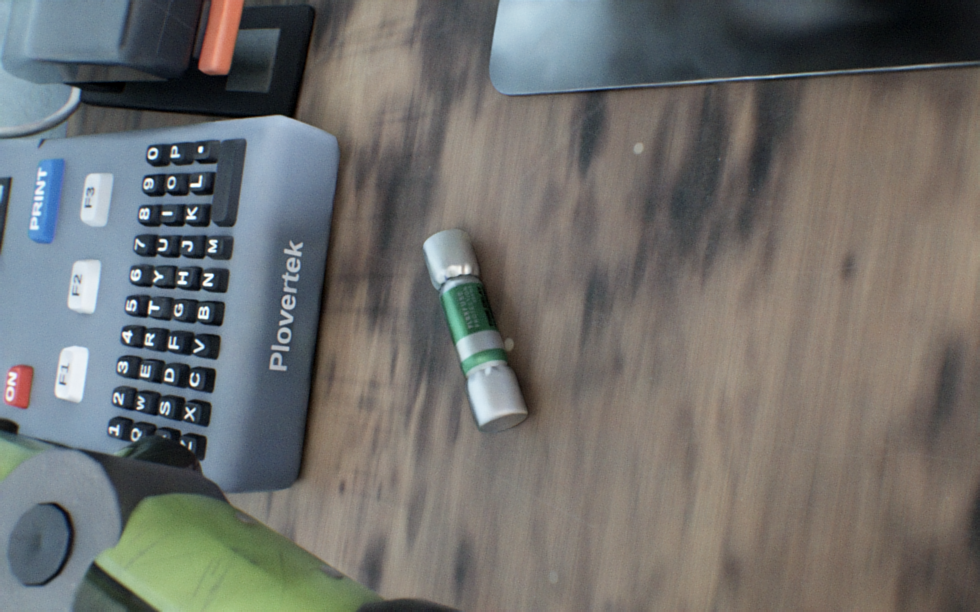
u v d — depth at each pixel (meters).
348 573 0.254
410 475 0.243
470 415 0.231
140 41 0.260
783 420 0.177
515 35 0.234
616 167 0.211
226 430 0.250
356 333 0.264
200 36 0.275
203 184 0.265
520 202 0.229
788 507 0.175
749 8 0.190
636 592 0.194
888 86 0.172
